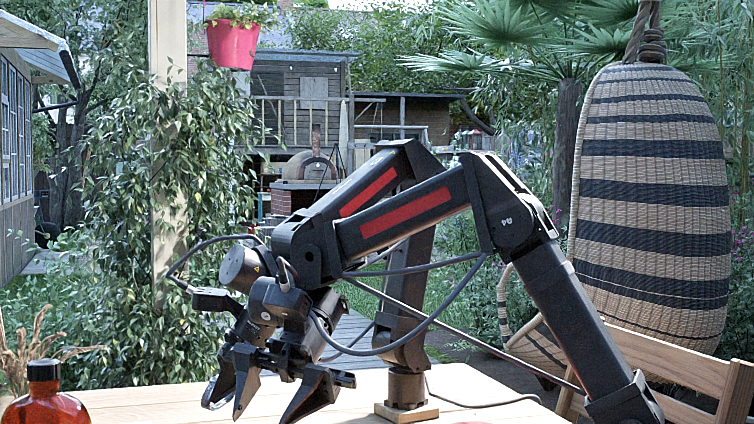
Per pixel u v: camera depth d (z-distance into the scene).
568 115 4.615
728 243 3.012
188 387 1.579
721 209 2.969
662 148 2.886
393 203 1.016
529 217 0.940
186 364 2.334
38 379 0.845
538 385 4.487
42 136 12.904
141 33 15.929
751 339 3.708
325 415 1.403
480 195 0.957
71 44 12.629
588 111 3.013
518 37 4.375
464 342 5.155
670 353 1.366
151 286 2.616
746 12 3.938
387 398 1.404
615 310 2.941
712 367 1.270
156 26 2.485
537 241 0.980
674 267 2.877
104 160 2.539
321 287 1.089
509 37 4.402
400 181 1.342
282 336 1.021
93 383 2.471
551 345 3.116
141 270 2.603
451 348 5.392
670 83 2.961
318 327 0.995
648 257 2.883
